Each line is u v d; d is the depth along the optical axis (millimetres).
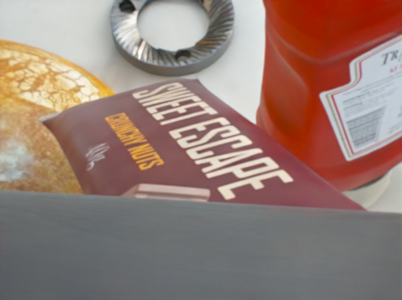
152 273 91
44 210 99
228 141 238
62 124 295
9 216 97
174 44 475
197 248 94
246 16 484
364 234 99
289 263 93
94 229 96
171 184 218
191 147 239
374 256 95
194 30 480
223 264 92
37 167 332
